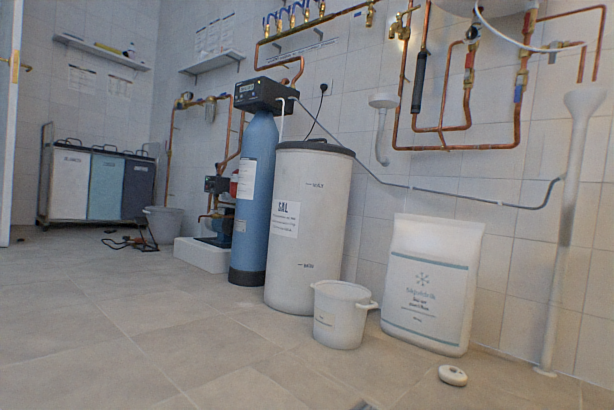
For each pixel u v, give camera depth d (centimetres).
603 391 91.1
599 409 81.8
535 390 87.7
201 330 102.1
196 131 254.6
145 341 91.4
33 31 243.5
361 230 150.2
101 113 282.9
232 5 227.2
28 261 156.1
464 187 120.7
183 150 267.8
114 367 77.4
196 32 259.6
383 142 144.0
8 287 120.4
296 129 180.7
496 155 114.0
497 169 113.6
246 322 112.0
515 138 101.4
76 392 67.2
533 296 105.4
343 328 98.2
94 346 85.8
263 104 145.3
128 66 293.7
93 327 96.3
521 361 104.7
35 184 254.6
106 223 295.7
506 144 105.1
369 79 150.0
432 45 130.6
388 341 109.1
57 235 225.1
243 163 153.0
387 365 92.6
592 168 96.8
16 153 244.1
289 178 123.0
